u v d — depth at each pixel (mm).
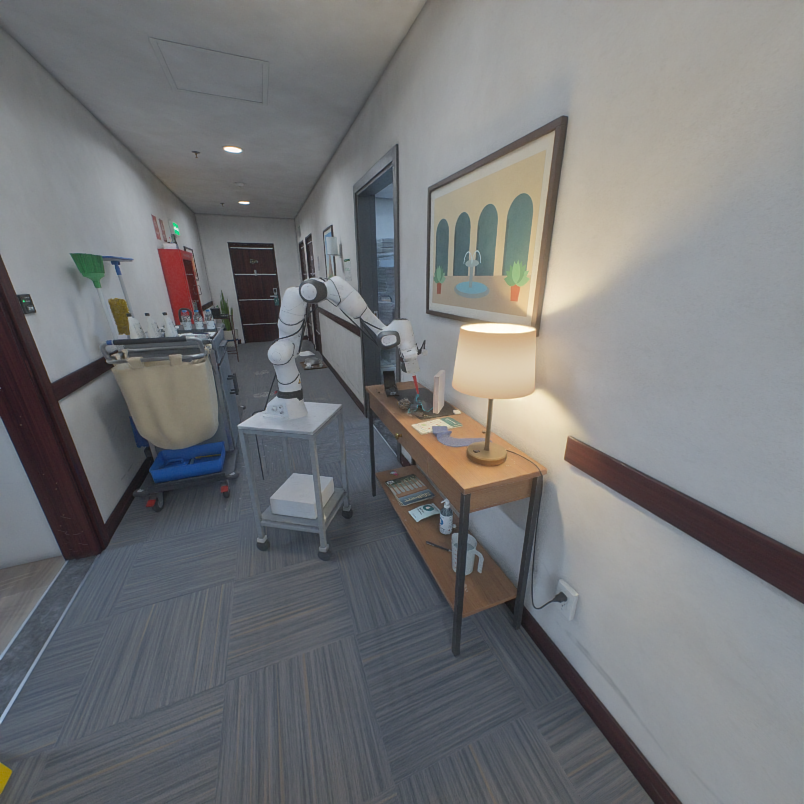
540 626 1422
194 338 2023
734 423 729
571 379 1106
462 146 1488
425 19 1631
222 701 1270
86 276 2036
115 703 1271
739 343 704
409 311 2268
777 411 665
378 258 4491
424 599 1654
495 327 1266
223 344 2649
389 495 2117
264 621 1556
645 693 1015
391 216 5703
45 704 1274
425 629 1516
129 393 2011
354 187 3000
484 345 1063
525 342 1060
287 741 1161
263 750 1140
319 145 3332
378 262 4558
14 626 1555
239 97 2448
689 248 762
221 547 1980
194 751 1141
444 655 1413
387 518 2204
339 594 1683
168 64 2079
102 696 1293
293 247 7707
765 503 701
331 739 1164
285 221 7494
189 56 2003
